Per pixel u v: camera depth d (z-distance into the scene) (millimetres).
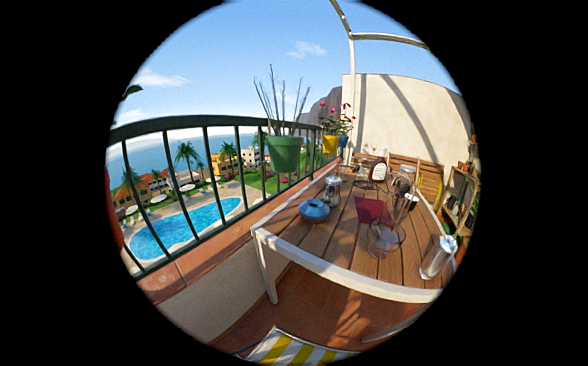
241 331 426
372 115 1596
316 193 619
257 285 573
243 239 454
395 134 1498
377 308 525
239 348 303
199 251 371
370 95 1513
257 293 588
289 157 441
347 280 231
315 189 663
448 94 788
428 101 1061
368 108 1594
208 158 336
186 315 213
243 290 478
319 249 311
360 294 661
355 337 368
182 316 197
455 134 924
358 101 1636
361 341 318
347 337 383
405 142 1447
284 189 727
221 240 437
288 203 531
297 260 303
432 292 119
